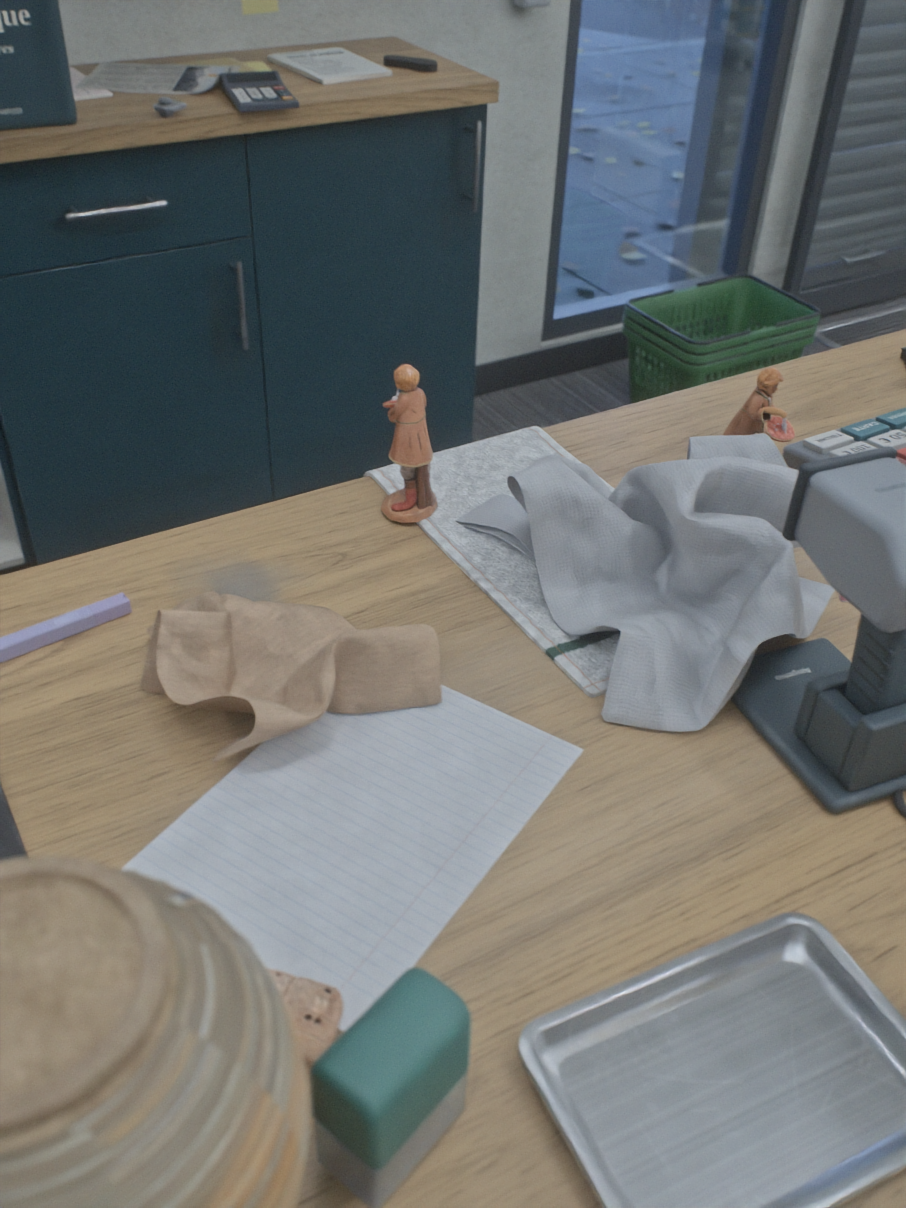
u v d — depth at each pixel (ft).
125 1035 1.016
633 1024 1.817
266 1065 1.145
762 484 2.485
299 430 7.738
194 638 2.312
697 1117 1.700
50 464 6.932
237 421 7.446
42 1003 1.057
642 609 2.648
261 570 2.772
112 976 1.082
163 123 6.070
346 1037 1.486
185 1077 1.055
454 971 1.896
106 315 6.601
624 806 2.200
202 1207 1.044
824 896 2.044
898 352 3.880
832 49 9.958
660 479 2.535
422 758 2.281
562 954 1.929
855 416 3.503
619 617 2.483
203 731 2.326
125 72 6.812
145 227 6.438
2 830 2.079
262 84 6.494
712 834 2.151
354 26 7.688
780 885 2.060
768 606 2.336
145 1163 1.010
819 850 2.128
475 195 7.272
